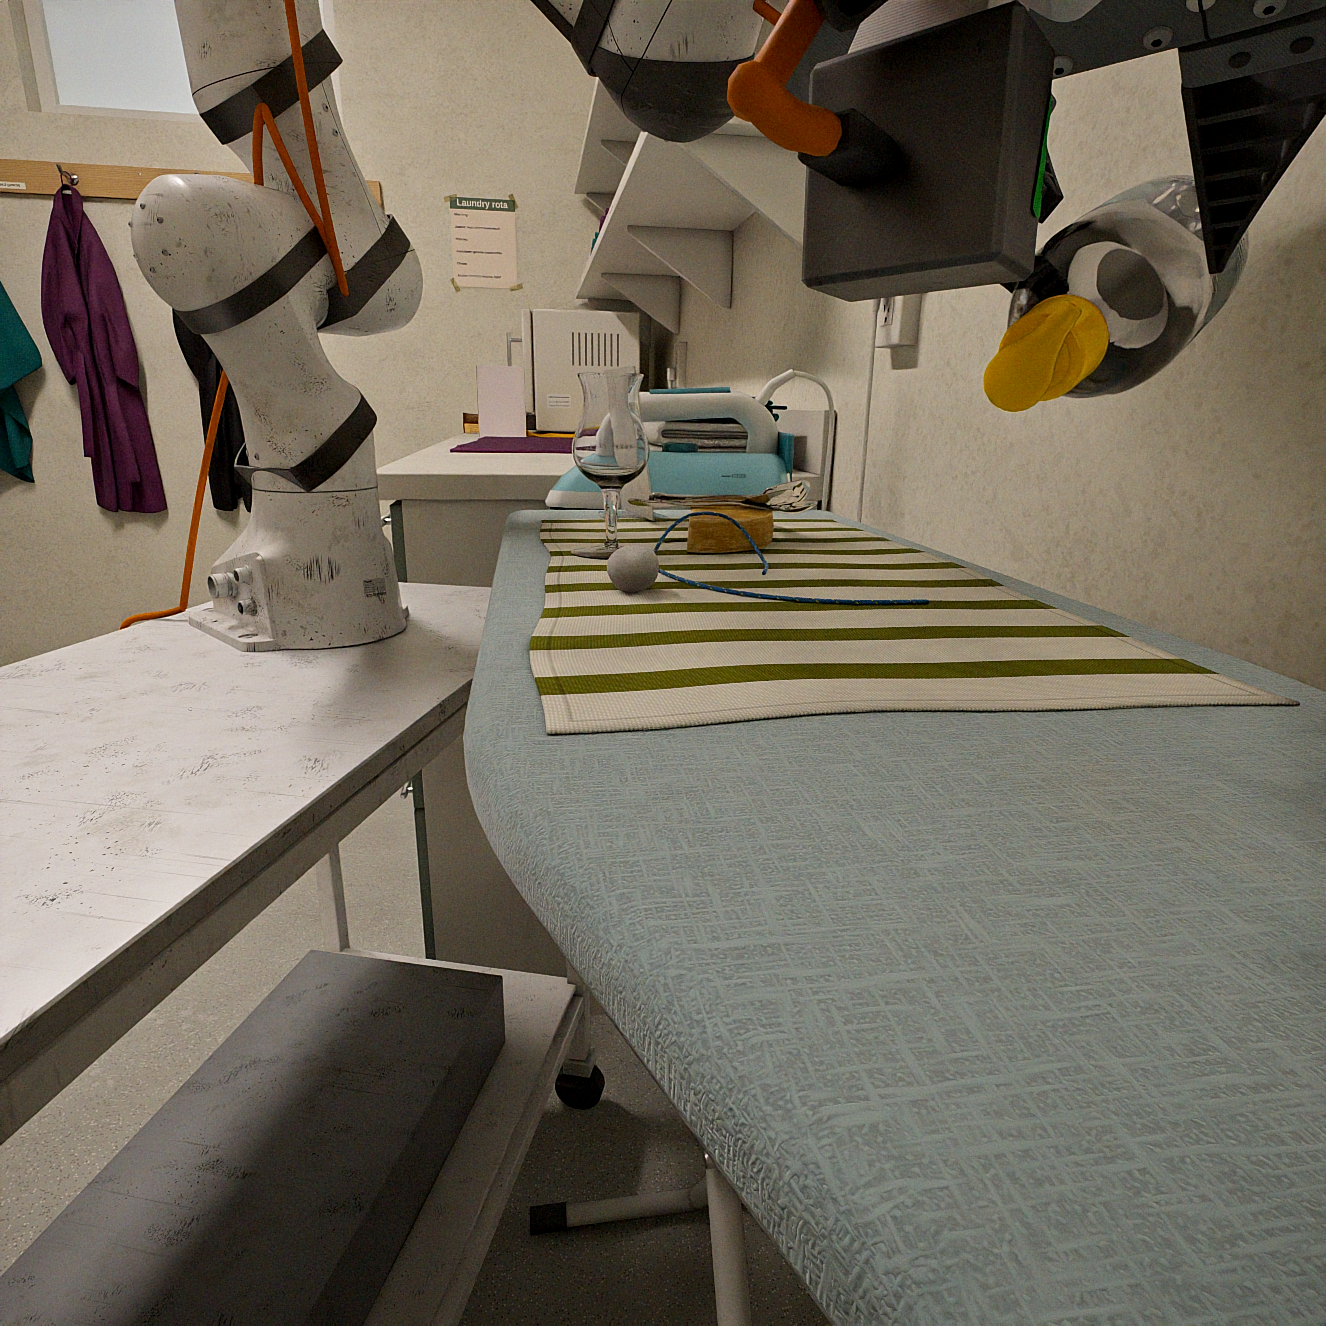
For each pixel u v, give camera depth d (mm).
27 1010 308
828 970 170
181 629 819
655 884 199
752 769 263
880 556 648
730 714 306
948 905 193
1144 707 326
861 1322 117
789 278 1357
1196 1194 122
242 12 639
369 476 775
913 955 175
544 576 553
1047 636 424
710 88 528
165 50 2572
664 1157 1144
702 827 226
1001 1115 135
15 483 2762
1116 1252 114
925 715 313
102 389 2678
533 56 2641
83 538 2843
